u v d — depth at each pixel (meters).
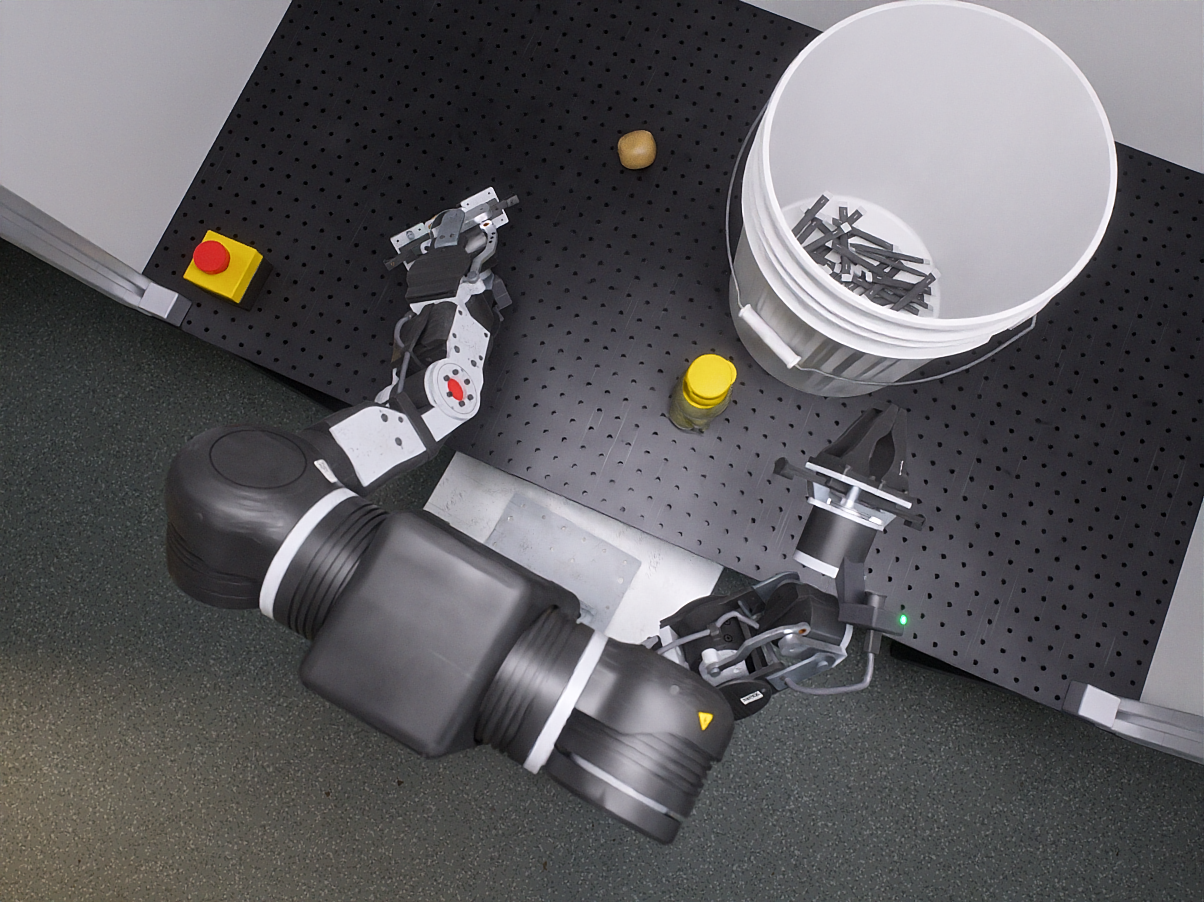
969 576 0.998
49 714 1.684
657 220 1.081
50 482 1.766
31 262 1.851
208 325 1.064
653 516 1.015
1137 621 0.987
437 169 1.097
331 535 0.529
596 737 0.506
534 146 1.100
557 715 0.502
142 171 1.006
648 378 1.045
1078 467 1.019
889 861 1.617
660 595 1.246
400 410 0.737
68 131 0.882
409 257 0.982
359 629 0.489
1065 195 0.774
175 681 1.692
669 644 0.697
